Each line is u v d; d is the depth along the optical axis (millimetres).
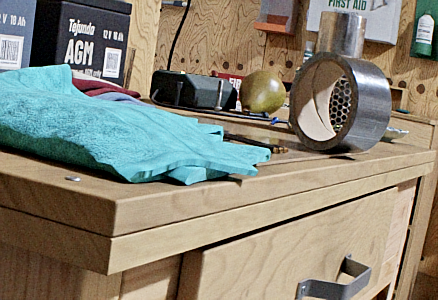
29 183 352
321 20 864
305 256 595
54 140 404
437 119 2990
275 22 3364
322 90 701
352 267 699
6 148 440
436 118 2992
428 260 3114
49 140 407
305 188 538
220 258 445
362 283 654
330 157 654
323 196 583
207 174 405
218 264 445
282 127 972
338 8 3041
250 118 1037
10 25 839
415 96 3033
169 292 436
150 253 361
